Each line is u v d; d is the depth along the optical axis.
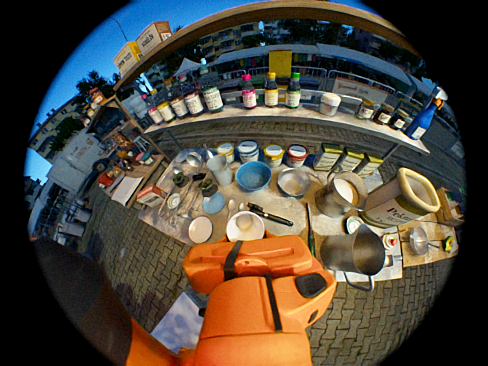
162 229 0.477
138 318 0.663
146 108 2.892
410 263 0.191
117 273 0.997
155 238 1.266
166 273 1.007
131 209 1.624
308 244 0.357
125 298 0.798
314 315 0.058
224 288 0.074
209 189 0.499
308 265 0.115
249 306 0.055
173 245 1.190
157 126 0.483
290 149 0.498
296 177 0.498
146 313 0.719
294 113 0.297
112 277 0.957
